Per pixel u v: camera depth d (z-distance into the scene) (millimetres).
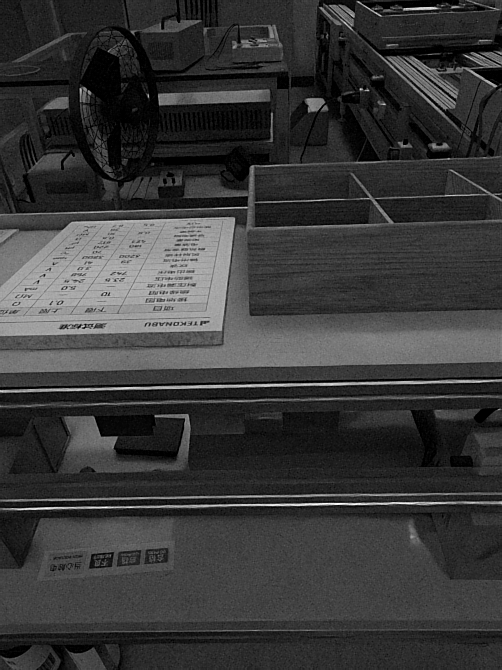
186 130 2445
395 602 604
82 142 1458
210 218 630
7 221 645
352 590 616
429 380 357
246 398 377
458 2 4030
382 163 590
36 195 2178
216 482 466
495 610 593
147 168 2398
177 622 598
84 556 662
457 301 409
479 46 3387
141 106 1612
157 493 451
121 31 1559
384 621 591
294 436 650
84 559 658
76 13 4452
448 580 622
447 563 624
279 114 1838
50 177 2127
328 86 5384
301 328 396
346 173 596
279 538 673
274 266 396
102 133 1617
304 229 381
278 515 699
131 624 602
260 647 867
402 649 857
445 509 455
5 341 380
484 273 396
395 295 407
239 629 609
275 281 402
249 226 387
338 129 4525
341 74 4859
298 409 374
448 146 2130
